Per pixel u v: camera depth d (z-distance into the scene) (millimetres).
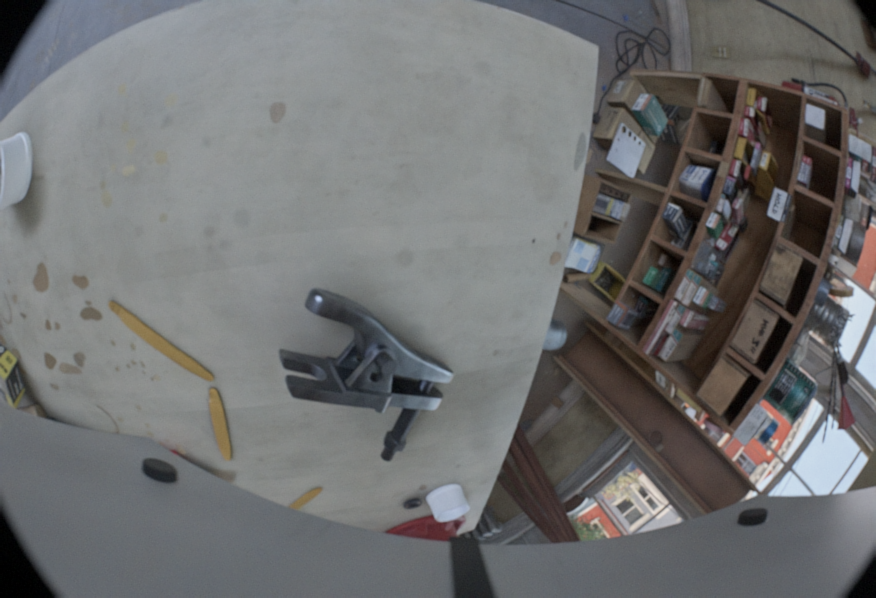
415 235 248
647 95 1035
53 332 124
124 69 88
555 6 864
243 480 307
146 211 150
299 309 239
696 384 904
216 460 276
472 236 268
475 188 247
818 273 452
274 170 183
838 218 371
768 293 603
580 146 262
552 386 2053
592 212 1218
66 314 131
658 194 1084
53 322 122
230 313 215
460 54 188
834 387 400
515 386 397
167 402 220
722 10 666
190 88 127
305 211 206
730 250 921
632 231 1632
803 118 424
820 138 414
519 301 325
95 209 123
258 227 196
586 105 243
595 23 944
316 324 251
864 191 289
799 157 480
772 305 600
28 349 99
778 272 576
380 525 487
